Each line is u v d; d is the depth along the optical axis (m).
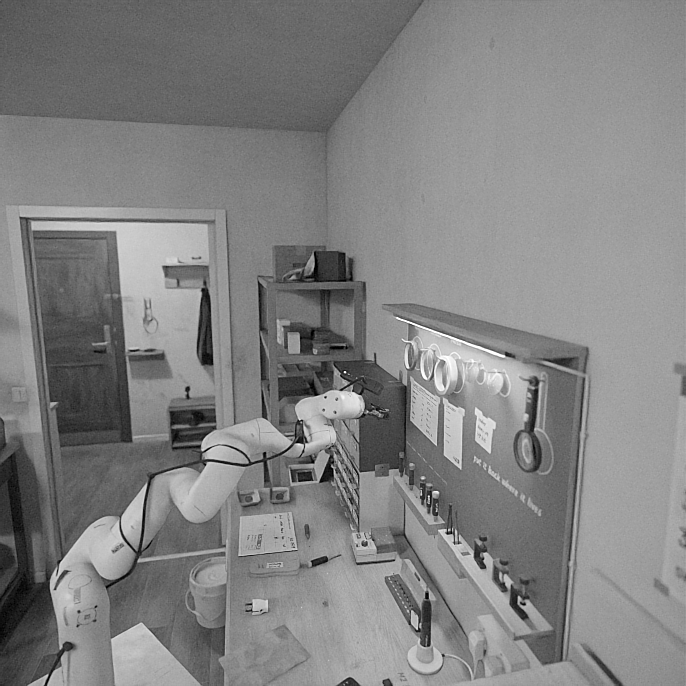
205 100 2.228
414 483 1.536
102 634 1.024
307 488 2.045
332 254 2.208
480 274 1.111
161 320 4.878
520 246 0.952
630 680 0.719
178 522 3.484
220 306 2.809
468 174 1.149
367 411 1.348
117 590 2.771
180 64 1.814
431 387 1.371
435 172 1.333
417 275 1.493
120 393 4.904
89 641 1.002
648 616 0.673
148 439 5.025
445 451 1.293
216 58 1.760
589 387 0.779
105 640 1.035
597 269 0.753
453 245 1.241
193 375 5.033
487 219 1.071
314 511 1.859
